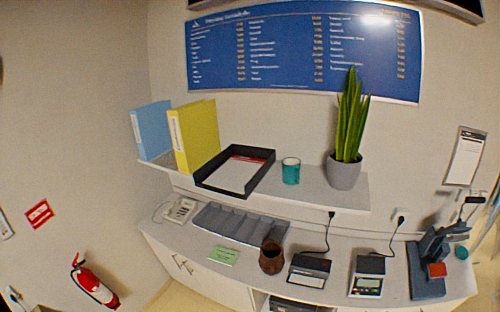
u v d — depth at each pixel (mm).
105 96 884
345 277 775
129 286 997
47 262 401
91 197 828
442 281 500
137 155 1187
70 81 629
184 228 1150
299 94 871
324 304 652
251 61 884
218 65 955
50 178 555
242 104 999
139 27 979
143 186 1250
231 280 831
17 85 290
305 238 1071
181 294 1363
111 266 888
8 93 239
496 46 311
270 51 832
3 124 233
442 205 743
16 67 251
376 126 784
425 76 604
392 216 885
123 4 785
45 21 329
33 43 312
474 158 575
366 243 961
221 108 1056
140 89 1135
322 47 742
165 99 1200
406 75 638
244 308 1080
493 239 1007
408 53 597
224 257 944
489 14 255
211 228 1161
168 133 1195
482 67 418
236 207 1289
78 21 543
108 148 954
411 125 710
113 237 958
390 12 556
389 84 687
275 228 1161
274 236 1099
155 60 1115
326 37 717
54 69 506
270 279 820
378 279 665
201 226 1174
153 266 1290
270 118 971
